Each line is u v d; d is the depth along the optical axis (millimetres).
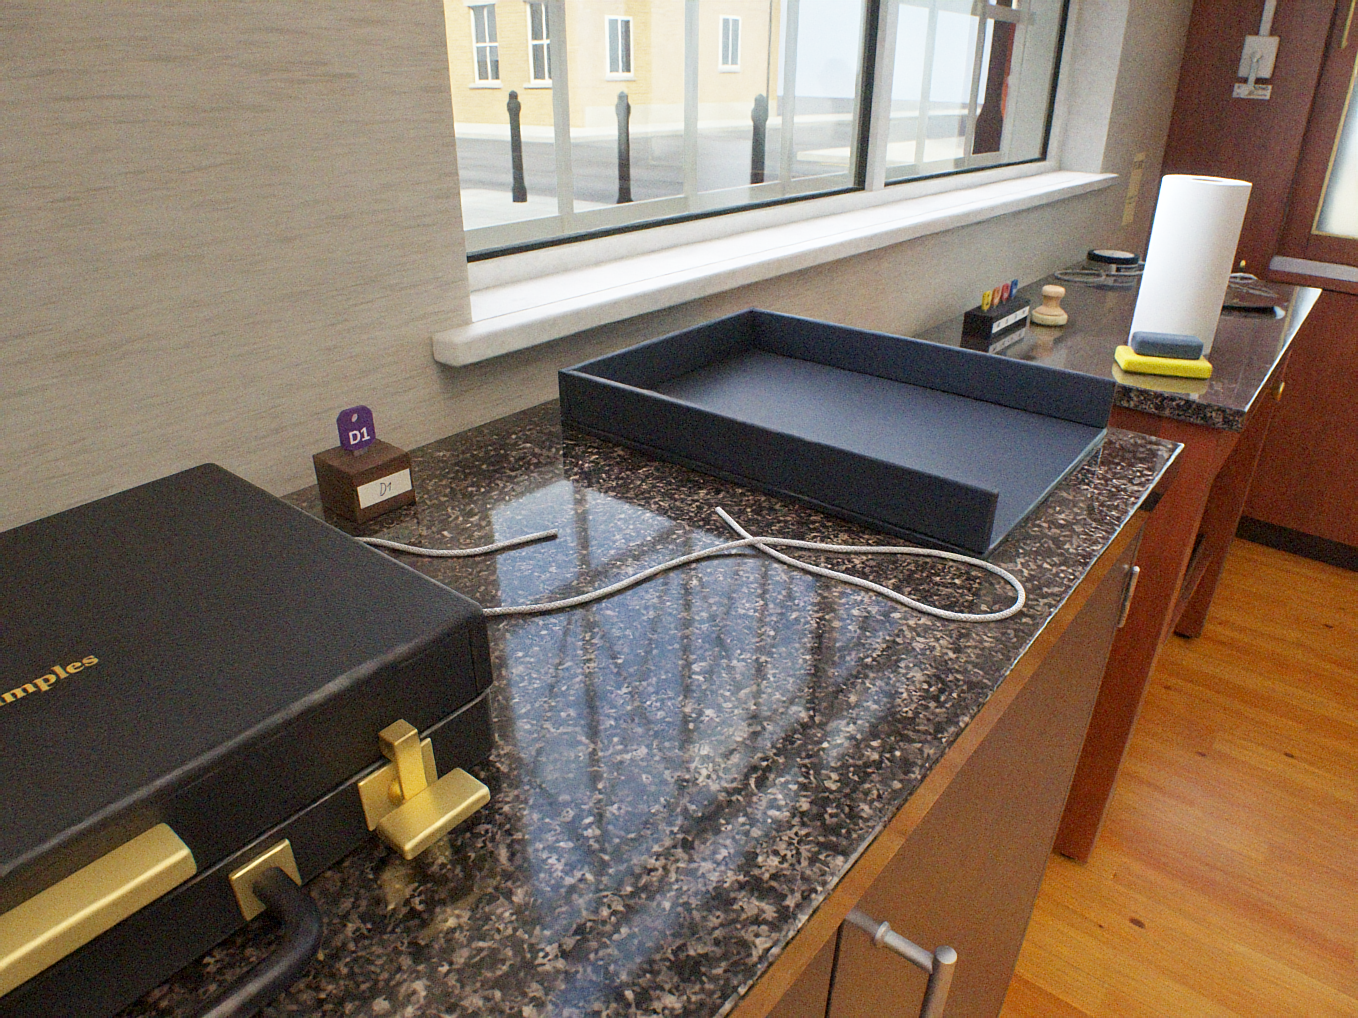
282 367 554
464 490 563
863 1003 426
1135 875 1372
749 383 734
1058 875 1376
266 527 364
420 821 284
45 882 212
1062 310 1329
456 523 523
